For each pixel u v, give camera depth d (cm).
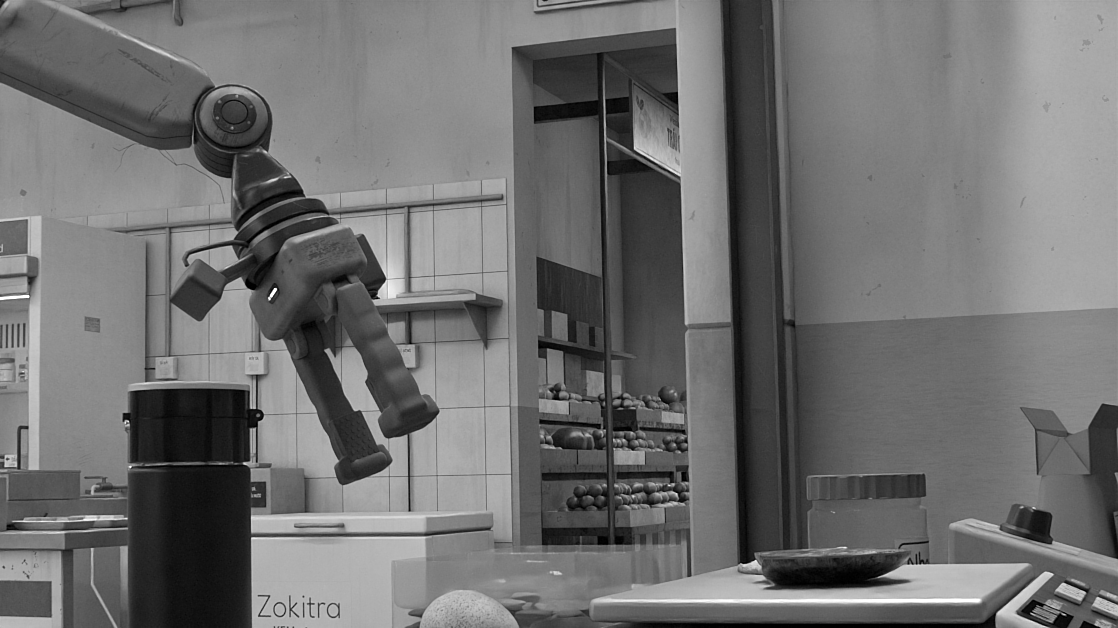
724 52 303.5
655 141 866.3
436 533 554.8
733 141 306.0
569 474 837.0
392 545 548.4
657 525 809.7
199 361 662.3
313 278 98.4
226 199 665.3
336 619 553.1
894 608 77.4
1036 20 295.0
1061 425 138.6
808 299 305.1
